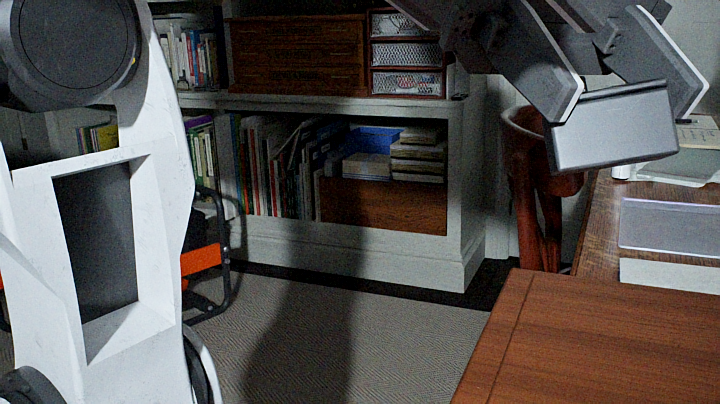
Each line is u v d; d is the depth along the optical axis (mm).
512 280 475
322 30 2194
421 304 2130
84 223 514
